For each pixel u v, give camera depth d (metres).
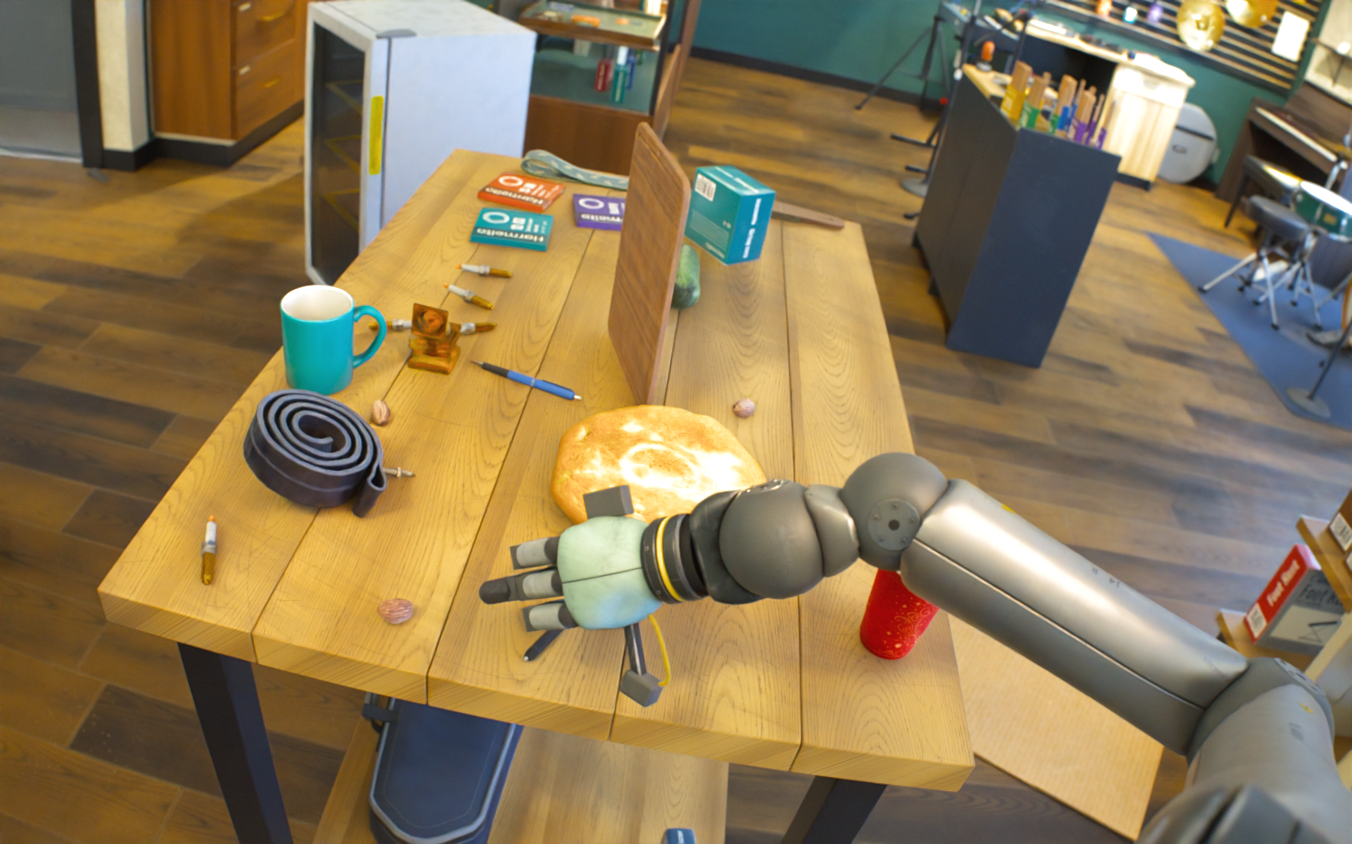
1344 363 3.869
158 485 1.924
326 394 0.969
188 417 2.134
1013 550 0.528
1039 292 2.955
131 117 3.139
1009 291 2.965
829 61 5.937
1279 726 0.385
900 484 0.548
